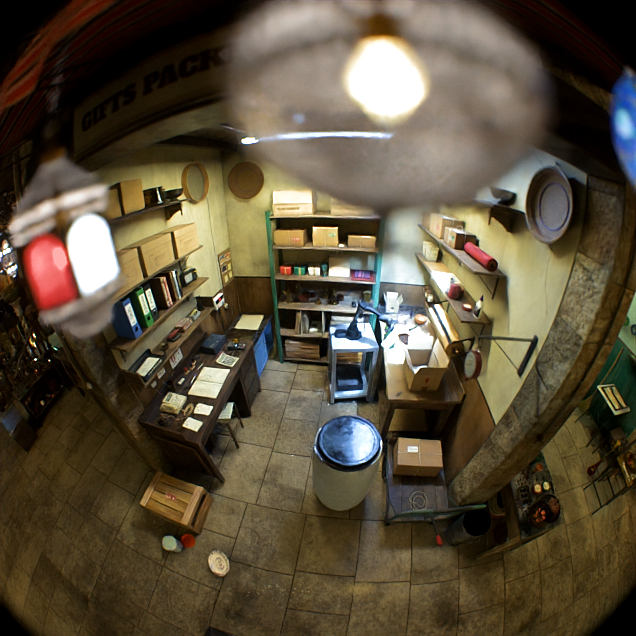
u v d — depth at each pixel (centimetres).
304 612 112.4
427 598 109.9
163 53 35.0
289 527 181.0
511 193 112.2
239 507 195.8
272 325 393.3
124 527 154.6
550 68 20.1
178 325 221.5
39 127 43.3
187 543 157.0
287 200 252.7
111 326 151.5
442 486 174.5
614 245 43.6
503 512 133.3
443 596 107.4
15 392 202.8
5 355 254.9
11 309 336.5
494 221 143.2
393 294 326.1
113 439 243.4
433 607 100.7
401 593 119.4
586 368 70.3
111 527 150.0
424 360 228.0
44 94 20.1
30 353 289.1
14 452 171.7
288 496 207.8
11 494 116.0
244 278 357.0
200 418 192.4
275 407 304.1
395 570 139.1
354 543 165.7
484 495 141.9
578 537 92.4
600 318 57.7
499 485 131.8
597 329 60.3
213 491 207.7
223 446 254.4
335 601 120.5
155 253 163.9
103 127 48.4
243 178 278.6
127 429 167.9
